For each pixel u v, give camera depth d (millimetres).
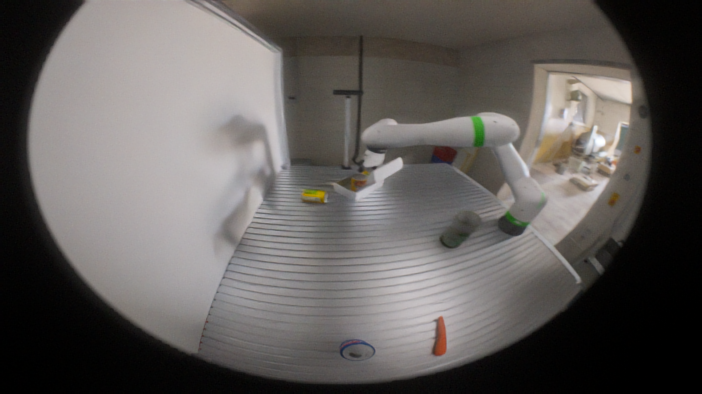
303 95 2412
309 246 491
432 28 1484
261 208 690
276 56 848
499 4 575
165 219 213
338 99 2451
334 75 2306
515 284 176
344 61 2224
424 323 158
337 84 2361
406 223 603
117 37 76
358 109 2486
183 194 286
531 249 291
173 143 274
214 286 241
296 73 2250
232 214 477
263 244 478
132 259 88
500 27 955
